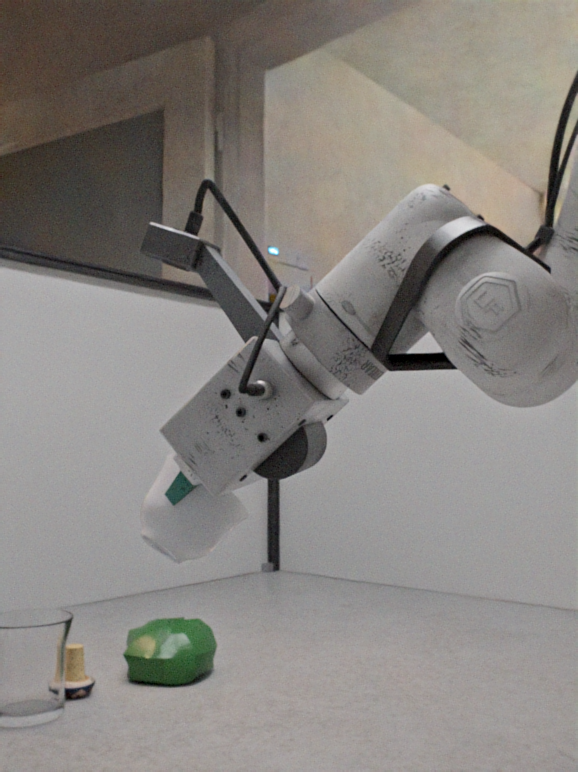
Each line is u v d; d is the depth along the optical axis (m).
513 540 1.296
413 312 0.468
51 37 2.453
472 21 3.924
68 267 1.278
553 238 0.522
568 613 1.200
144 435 1.404
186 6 2.026
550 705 0.769
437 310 0.438
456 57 4.283
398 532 1.447
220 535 0.551
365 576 1.490
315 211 4.027
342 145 4.263
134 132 1.962
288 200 3.854
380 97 4.614
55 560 1.248
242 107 1.914
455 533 1.369
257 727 0.711
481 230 0.439
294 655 0.959
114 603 1.288
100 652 0.976
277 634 1.069
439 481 1.397
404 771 0.612
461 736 0.687
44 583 1.230
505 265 0.423
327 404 0.497
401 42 4.124
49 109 2.105
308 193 3.989
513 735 0.689
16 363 1.216
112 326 1.364
